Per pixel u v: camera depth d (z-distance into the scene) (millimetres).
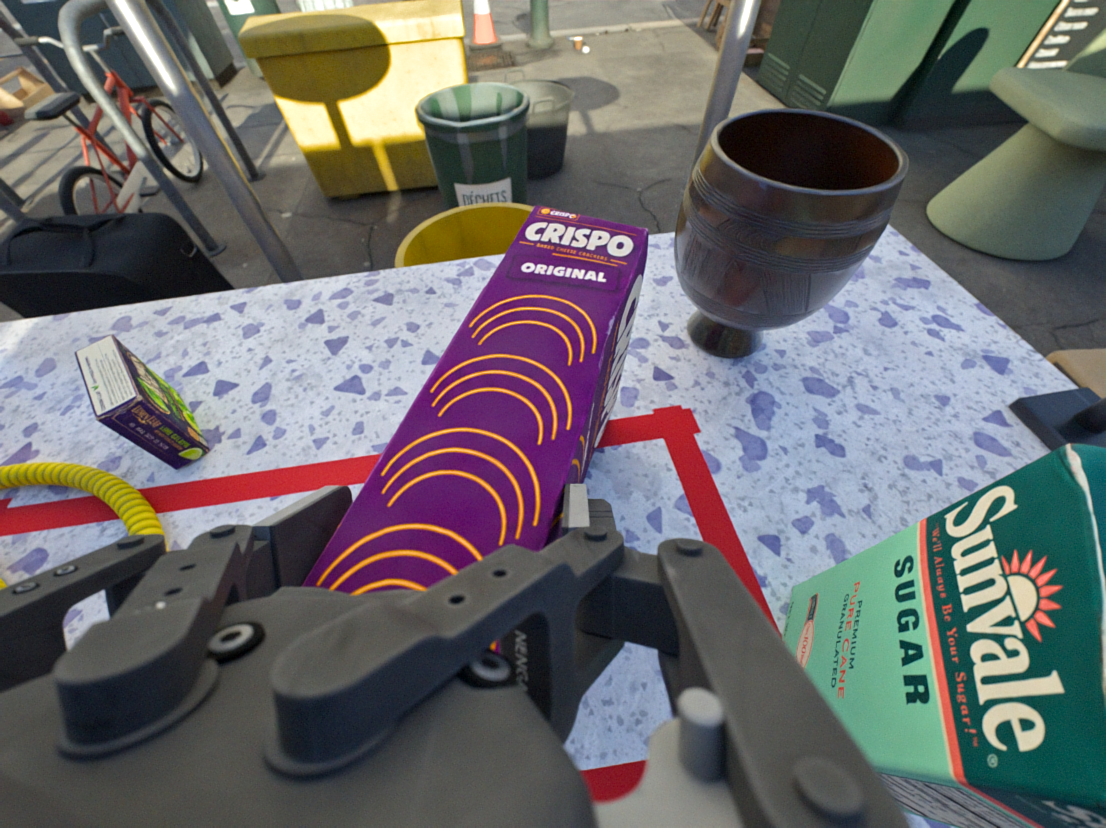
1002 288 1519
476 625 56
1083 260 1591
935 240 1703
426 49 1654
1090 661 89
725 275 277
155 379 333
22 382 391
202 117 932
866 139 269
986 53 2029
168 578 70
